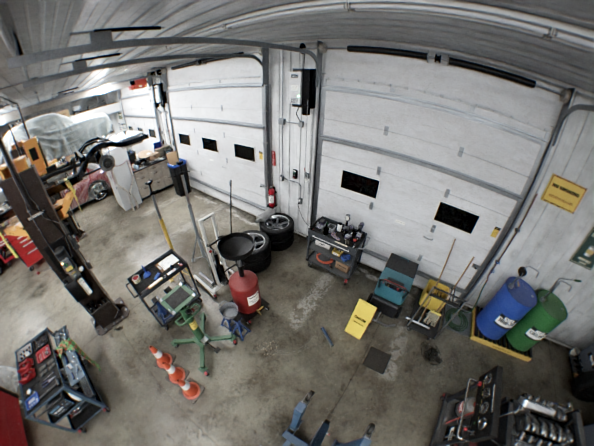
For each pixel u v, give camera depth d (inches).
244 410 83.64
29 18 20.07
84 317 109.50
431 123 95.59
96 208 220.64
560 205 70.41
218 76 158.39
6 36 20.71
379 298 120.58
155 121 245.25
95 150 113.10
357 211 146.60
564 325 84.76
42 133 147.26
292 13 50.86
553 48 30.05
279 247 171.90
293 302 137.47
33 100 133.65
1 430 33.26
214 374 97.09
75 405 54.39
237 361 104.34
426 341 111.63
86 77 119.41
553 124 59.96
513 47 41.53
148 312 122.33
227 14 55.88
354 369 101.87
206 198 239.21
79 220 199.32
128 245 171.91
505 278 104.81
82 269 84.30
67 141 173.60
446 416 69.39
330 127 128.93
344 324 124.68
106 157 115.42
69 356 63.30
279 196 184.74
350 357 107.61
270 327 122.55
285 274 156.35
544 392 68.89
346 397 89.84
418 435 70.18
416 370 98.01
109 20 36.39
